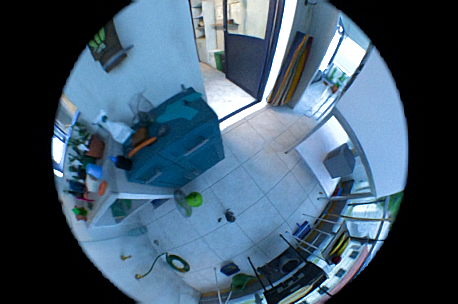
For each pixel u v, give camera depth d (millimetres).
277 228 852
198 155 648
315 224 787
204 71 1913
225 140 1237
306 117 1403
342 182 966
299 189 1005
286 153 1146
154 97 445
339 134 1039
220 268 656
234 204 974
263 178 1070
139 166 360
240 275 576
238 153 1176
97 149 228
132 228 624
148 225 816
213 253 749
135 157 375
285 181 1049
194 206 946
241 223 896
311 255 457
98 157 246
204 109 463
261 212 935
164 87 442
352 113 279
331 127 1079
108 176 235
